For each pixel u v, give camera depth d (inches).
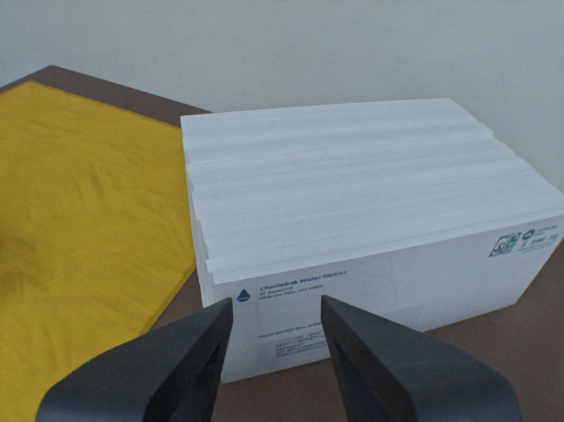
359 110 12.88
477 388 2.66
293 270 7.71
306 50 16.61
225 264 7.74
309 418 9.58
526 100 13.82
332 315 4.89
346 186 9.76
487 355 11.14
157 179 16.11
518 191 10.27
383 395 3.17
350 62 16.07
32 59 25.12
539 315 12.29
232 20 17.28
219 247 7.99
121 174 16.20
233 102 19.90
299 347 9.87
